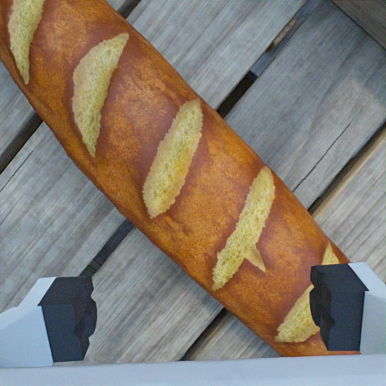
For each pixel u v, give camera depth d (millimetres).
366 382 57
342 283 99
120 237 868
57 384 60
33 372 64
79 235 234
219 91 230
